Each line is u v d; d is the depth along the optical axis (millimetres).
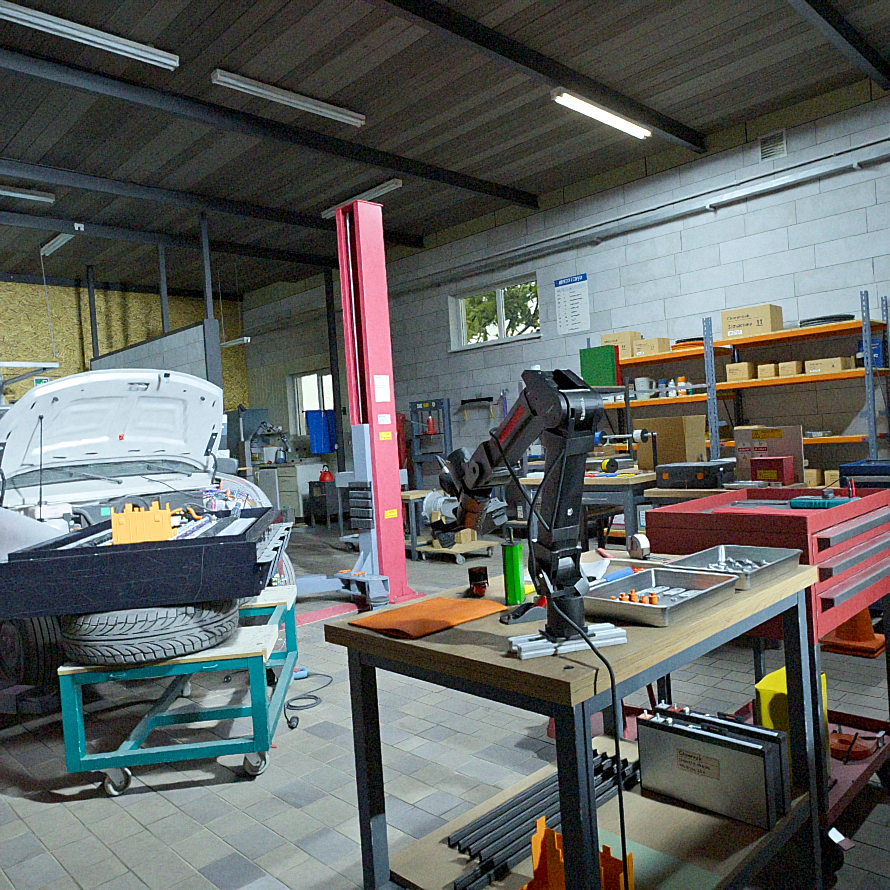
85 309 10984
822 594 1843
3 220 7385
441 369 9329
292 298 11646
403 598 5255
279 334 11977
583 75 5358
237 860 2082
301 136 5975
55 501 3936
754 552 1762
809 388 6182
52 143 5911
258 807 2381
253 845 2154
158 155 6289
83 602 2406
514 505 8591
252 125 5667
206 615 2536
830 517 1901
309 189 7384
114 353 9458
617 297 7448
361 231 5200
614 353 5609
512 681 1112
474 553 7106
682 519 2035
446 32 4413
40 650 3363
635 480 4135
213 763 2739
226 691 3544
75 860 2139
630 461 4965
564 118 6096
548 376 1202
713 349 6443
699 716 1702
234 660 2514
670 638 1227
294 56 4836
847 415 5985
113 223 8033
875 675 3174
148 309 11641
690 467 3963
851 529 1909
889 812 2101
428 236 9354
